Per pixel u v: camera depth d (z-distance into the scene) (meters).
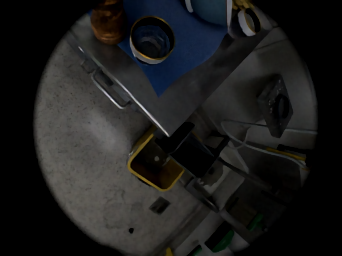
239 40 0.265
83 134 0.913
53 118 0.815
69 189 0.897
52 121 0.814
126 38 0.177
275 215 0.888
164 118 0.216
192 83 0.230
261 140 0.830
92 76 0.252
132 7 0.173
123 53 0.179
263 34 0.300
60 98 0.822
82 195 0.942
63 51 0.784
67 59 0.807
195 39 0.221
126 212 1.107
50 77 0.772
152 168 1.002
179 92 0.222
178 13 0.203
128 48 0.180
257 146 0.909
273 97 0.411
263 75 0.493
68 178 0.890
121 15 0.127
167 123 0.219
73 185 0.909
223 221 1.102
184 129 0.639
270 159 0.895
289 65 0.381
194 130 1.301
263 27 0.299
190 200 1.384
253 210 0.997
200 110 1.185
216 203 1.303
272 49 0.390
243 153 1.179
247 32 0.216
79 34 0.151
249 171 1.358
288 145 0.658
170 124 0.221
